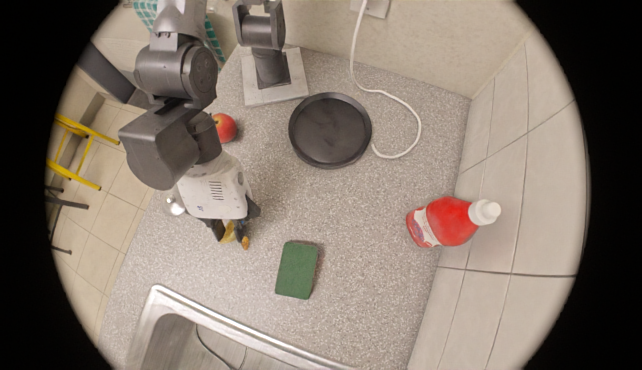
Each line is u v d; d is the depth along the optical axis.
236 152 0.518
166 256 0.463
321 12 0.491
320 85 0.559
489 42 0.409
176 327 0.506
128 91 1.612
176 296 0.439
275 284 0.417
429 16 0.414
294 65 0.564
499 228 0.303
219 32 0.649
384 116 0.535
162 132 0.214
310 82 0.562
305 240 0.467
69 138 1.460
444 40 0.449
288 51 0.576
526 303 0.212
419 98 0.546
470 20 0.386
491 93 0.440
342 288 0.443
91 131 1.316
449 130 0.523
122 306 0.436
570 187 0.201
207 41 0.622
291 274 0.421
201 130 0.278
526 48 0.336
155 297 0.439
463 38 0.427
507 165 0.328
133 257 0.462
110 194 1.452
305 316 0.431
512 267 0.256
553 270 0.193
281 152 0.516
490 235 0.318
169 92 0.236
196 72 0.227
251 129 0.532
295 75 0.556
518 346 0.196
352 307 0.434
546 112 0.266
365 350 0.413
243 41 0.433
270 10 0.377
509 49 0.401
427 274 0.446
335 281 0.446
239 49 0.595
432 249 0.458
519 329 0.206
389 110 0.538
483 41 0.413
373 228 0.471
